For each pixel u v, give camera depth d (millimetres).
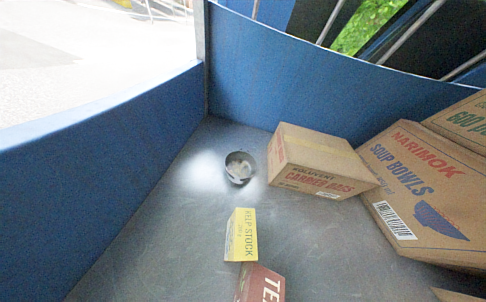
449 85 617
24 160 175
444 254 455
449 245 450
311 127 832
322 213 565
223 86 703
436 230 472
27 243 205
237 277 359
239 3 555
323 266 433
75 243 262
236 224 299
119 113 259
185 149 604
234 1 553
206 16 501
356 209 631
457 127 520
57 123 198
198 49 557
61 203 219
